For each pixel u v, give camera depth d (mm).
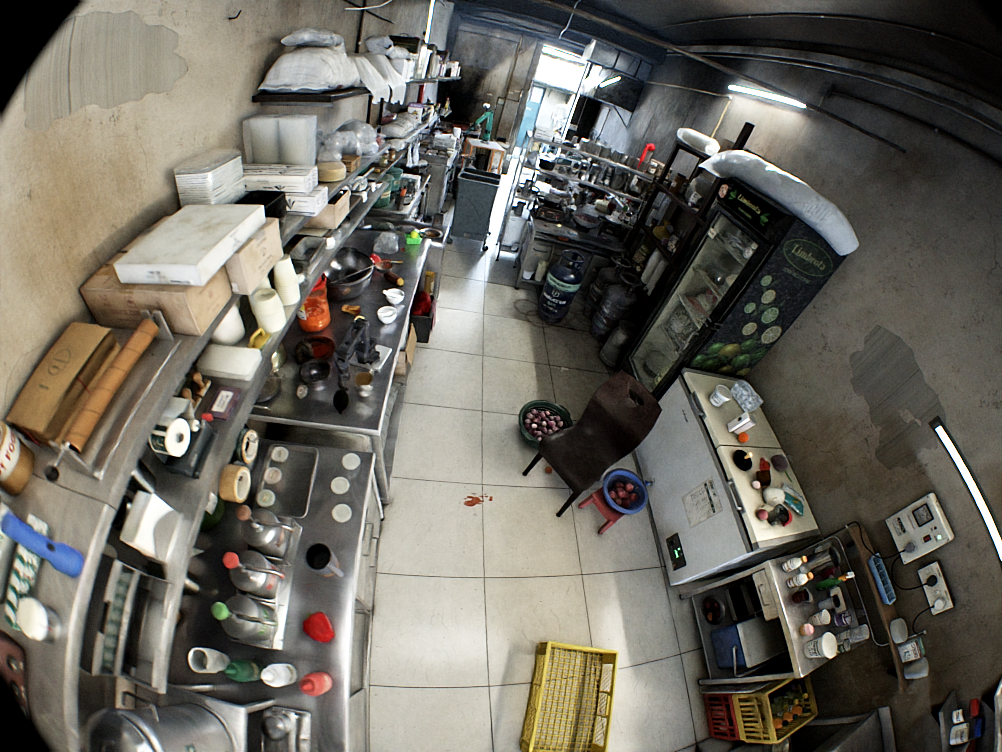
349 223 1501
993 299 765
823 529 1613
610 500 2011
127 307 468
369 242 2171
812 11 1047
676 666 1692
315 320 1480
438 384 2635
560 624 1746
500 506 2140
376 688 1281
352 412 1324
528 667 1548
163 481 584
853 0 687
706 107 2823
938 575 873
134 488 500
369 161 1498
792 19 1292
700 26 2338
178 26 336
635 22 3079
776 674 1184
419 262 2151
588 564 2032
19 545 173
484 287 3666
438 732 1218
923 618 889
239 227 591
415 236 2230
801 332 1949
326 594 881
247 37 615
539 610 1774
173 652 572
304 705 648
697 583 2105
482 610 1697
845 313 1627
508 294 3696
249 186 852
